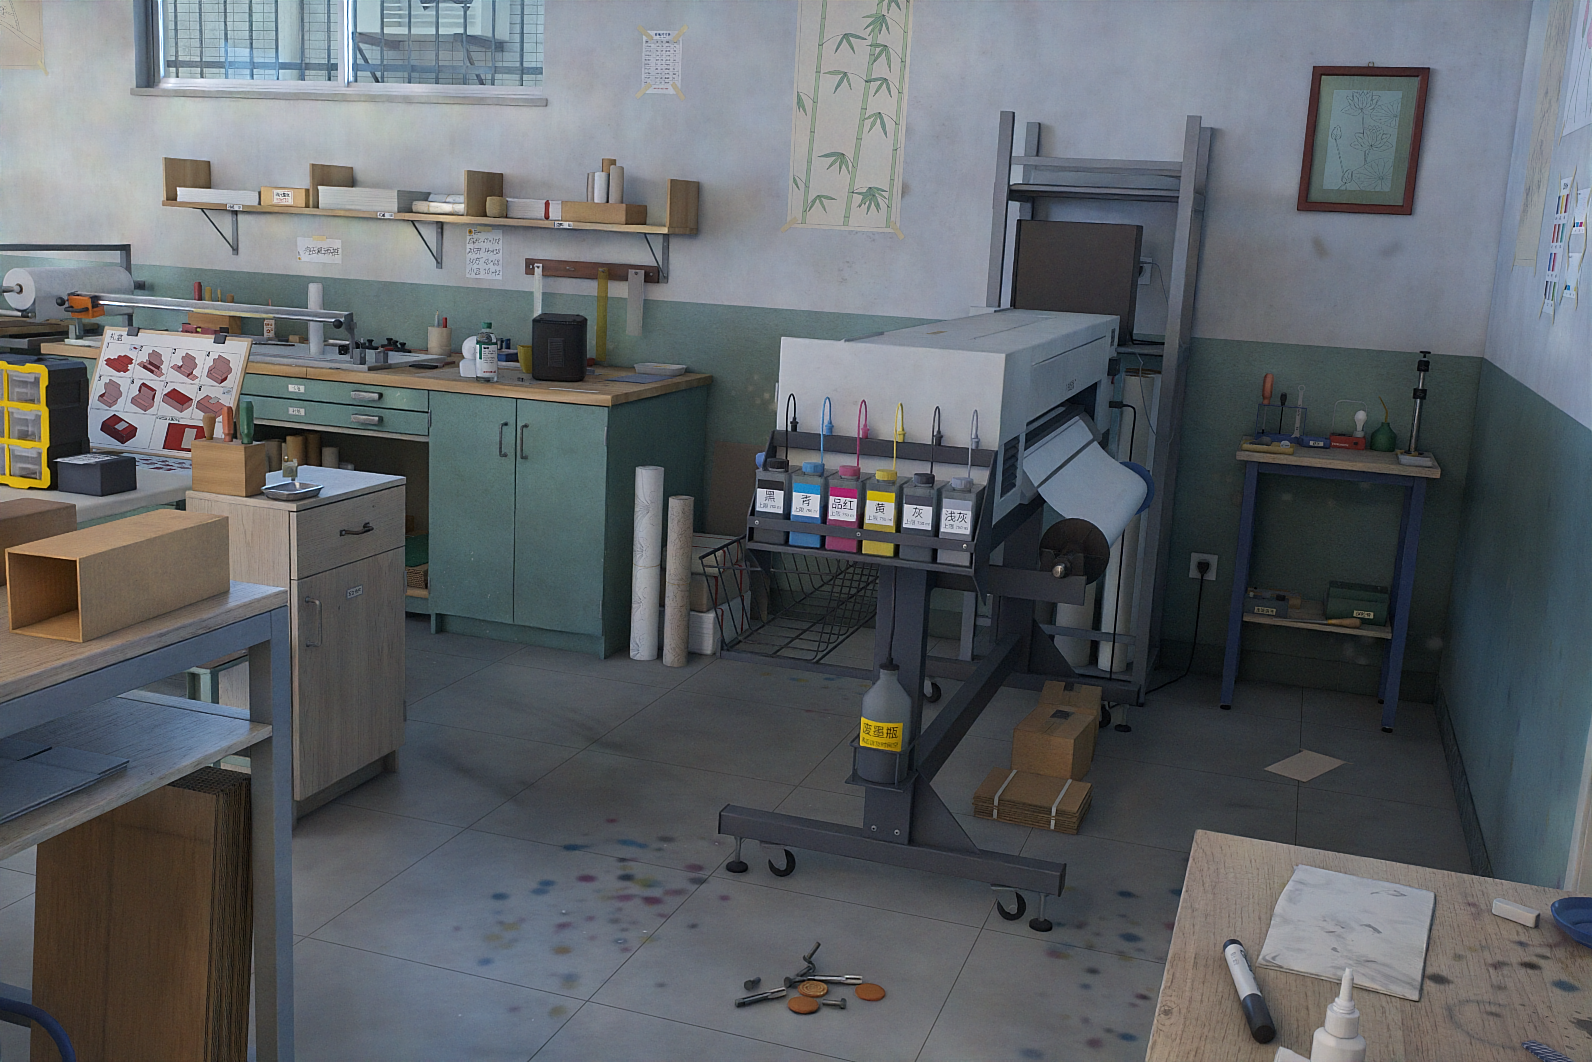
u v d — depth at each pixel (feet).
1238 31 15.566
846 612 17.993
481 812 11.913
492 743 13.456
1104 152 16.193
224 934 5.373
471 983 9.288
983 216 16.720
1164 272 16.199
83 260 20.763
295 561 10.985
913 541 9.230
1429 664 15.991
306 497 11.112
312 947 9.634
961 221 16.807
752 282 17.712
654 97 17.721
